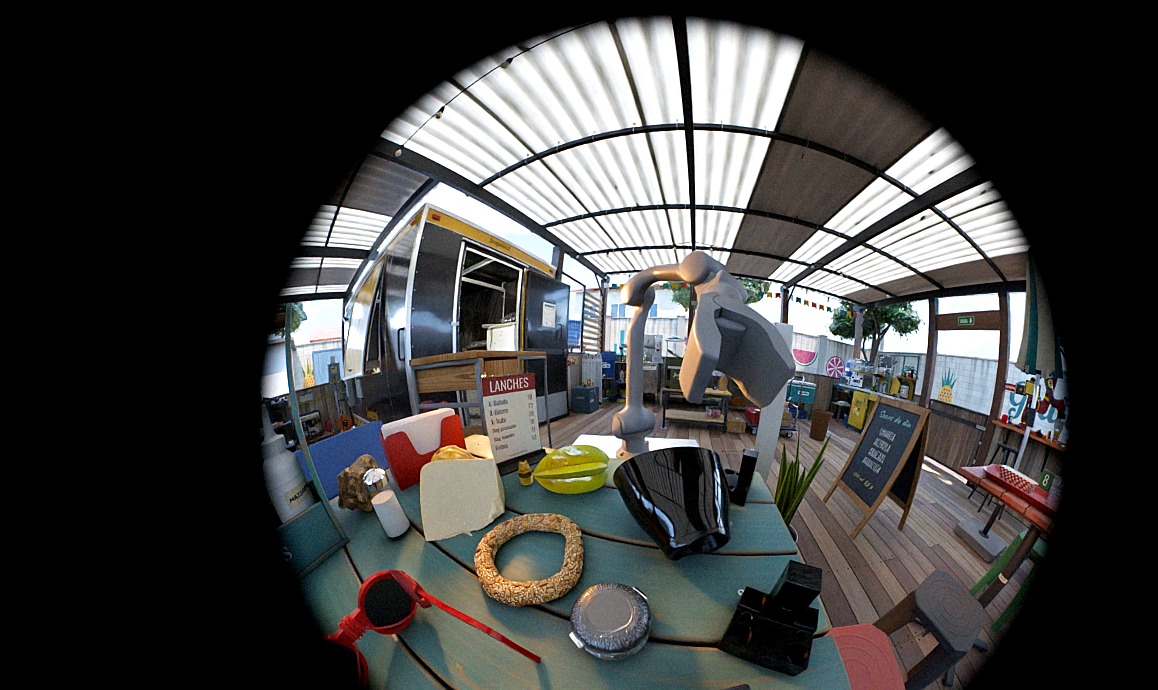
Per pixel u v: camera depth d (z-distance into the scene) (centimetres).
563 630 10.9
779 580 11.7
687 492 19.3
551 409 288.4
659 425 310.9
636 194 165.8
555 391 291.6
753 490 32.1
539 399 262.7
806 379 431.5
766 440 103.1
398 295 78.7
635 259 361.1
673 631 12.1
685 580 17.0
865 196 87.9
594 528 22.8
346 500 9.1
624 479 21.7
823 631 10.1
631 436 57.9
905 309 416.3
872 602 53.5
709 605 14.3
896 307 436.1
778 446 252.0
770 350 18.9
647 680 8.2
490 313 280.3
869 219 115.4
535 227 188.2
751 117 54.0
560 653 9.1
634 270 419.2
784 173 104.6
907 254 131.3
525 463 28.5
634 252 332.7
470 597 10.8
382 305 83.5
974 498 87.4
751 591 13.5
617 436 57.1
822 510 128.3
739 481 29.7
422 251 74.5
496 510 20.9
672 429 296.4
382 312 85.4
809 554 92.3
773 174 109.5
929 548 66.6
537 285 216.2
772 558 19.0
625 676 8.4
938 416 181.1
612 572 17.3
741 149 89.2
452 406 78.4
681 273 35.5
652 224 236.7
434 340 113.0
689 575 17.5
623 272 423.0
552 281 237.7
